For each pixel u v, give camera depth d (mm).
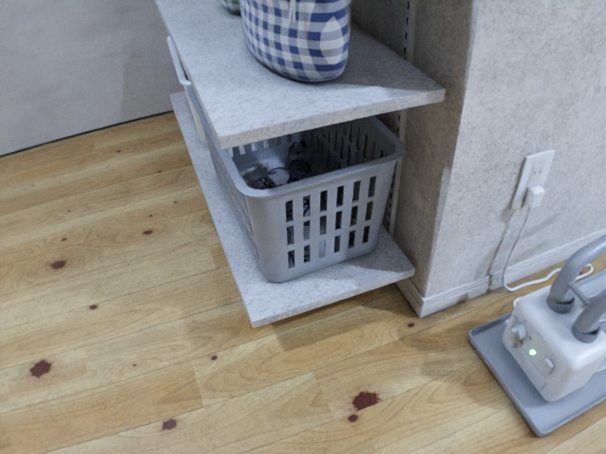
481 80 645
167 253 1149
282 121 613
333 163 1082
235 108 643
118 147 1503
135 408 853
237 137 601
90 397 868
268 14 631
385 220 1039
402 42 766
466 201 805
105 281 1087
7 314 1016
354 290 901
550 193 891
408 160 867
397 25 764
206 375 905
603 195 982
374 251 967
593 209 1003
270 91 675
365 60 745
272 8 619
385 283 924
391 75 704
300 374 903
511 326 834
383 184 833
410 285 992
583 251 732
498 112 697
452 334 955
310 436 811
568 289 753
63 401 860
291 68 663
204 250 1153
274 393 875
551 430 772
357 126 928
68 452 784
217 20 912
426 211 856
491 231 894
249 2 656
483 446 778
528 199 839
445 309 1002
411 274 937
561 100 732
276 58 667
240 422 833
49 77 1407
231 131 600
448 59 664
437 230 836
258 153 1178
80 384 889
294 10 585
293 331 976
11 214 1278
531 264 1032
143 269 1112
